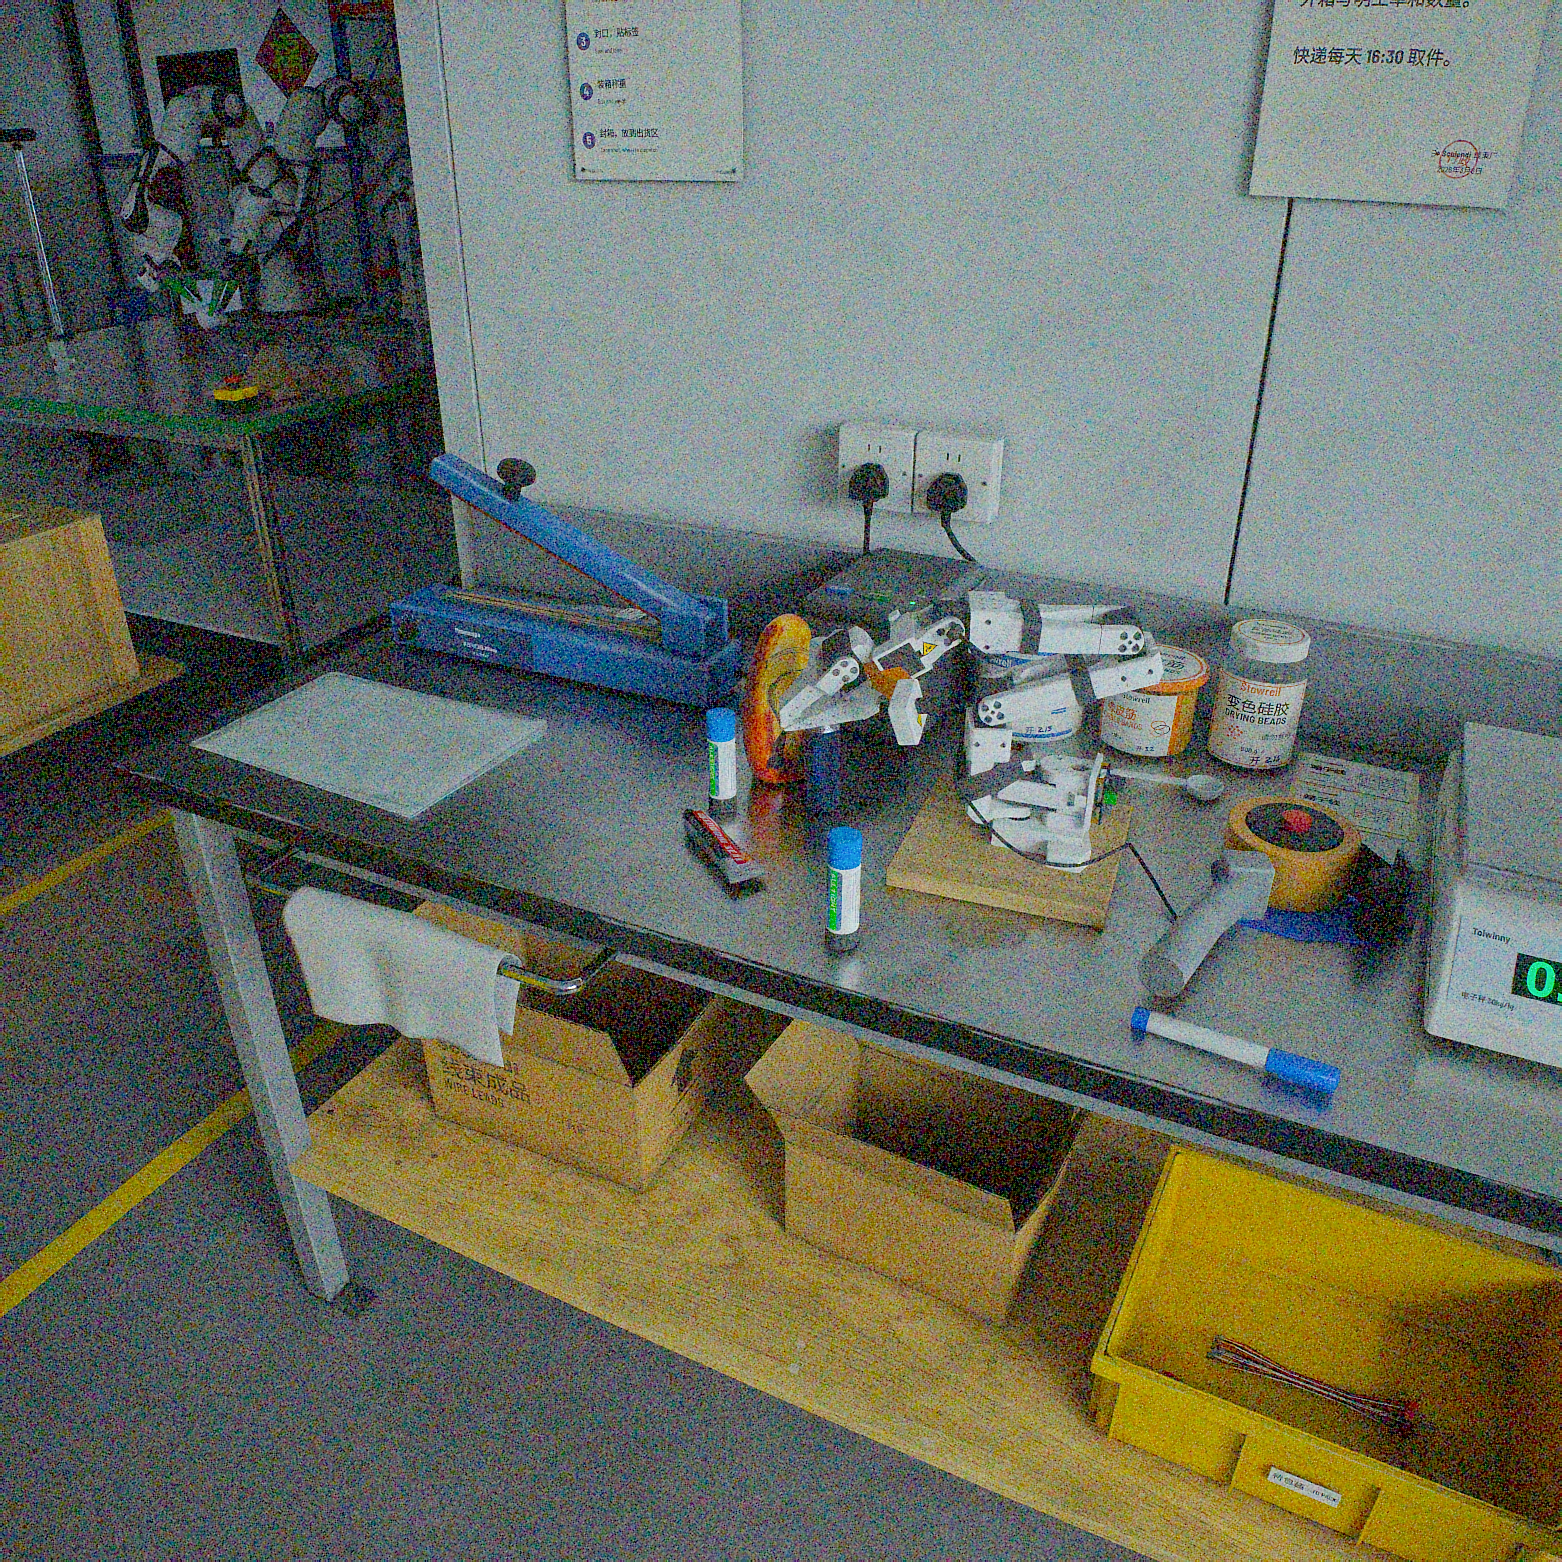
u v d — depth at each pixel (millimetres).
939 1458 1128
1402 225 1030
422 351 3124
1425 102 976
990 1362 1217
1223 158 1070
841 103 1196
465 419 1570
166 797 1172
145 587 3346
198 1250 1649
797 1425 1430
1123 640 919
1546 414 1042
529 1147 1468
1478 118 964
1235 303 1118
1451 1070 801
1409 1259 1220
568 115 1329
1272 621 1167
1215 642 1239
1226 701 1157
